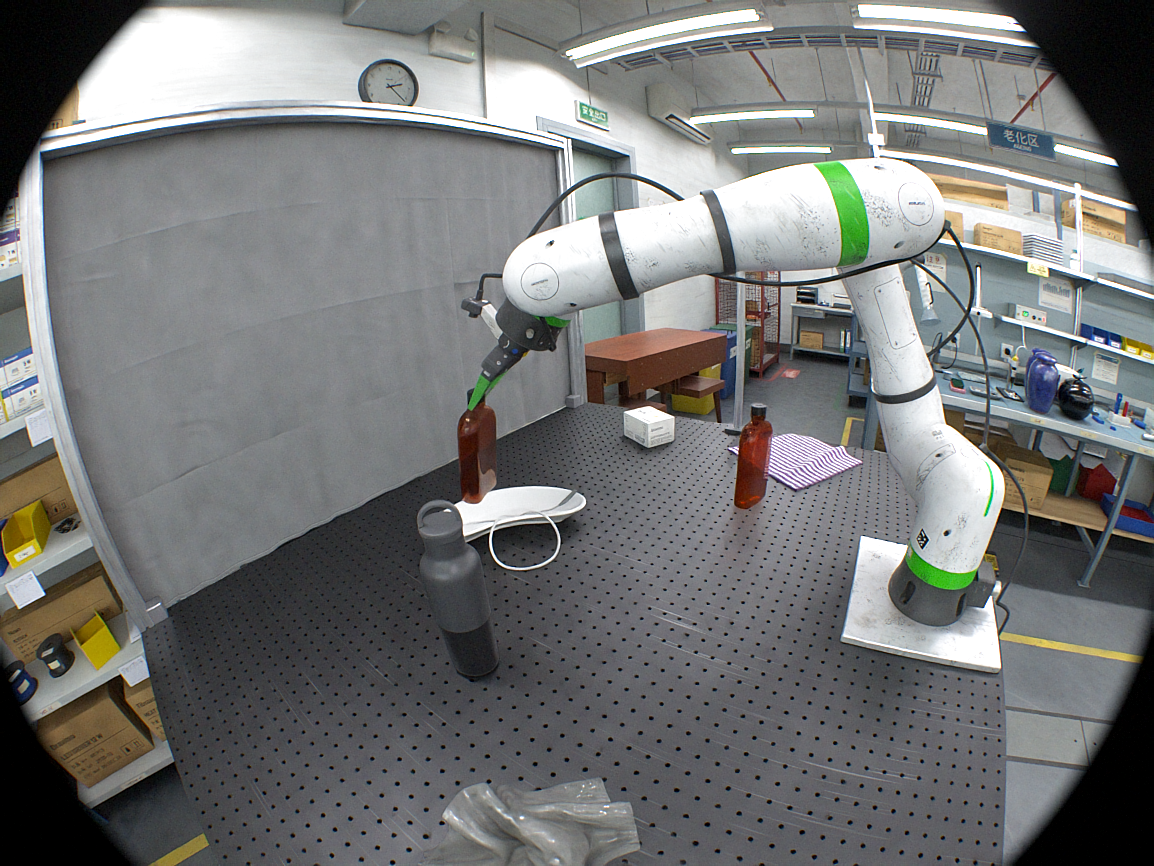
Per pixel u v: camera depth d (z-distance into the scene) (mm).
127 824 490
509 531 887
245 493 760
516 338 660
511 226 1245
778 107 2709
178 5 548
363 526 921
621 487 1029
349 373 937
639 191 3126
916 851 208
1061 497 1450
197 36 680
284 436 831
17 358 430
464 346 1198
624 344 2627
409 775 394
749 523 845
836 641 530
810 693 459
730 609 633
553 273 470
